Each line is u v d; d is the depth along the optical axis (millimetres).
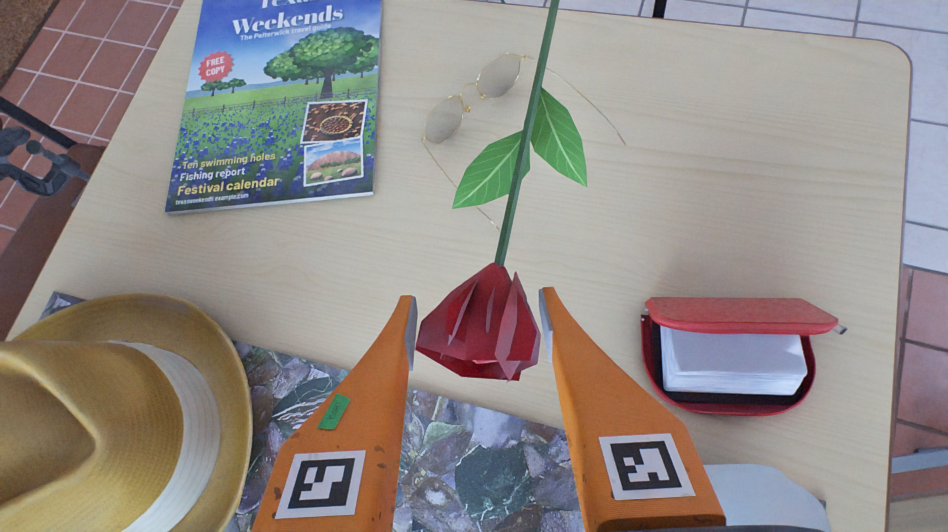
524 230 493
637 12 1450
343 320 492
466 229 502
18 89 1711
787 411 413
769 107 496
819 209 459
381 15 600
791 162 476
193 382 470
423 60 573
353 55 582
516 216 499
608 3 1474
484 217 503
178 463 425
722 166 484
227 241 537
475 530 417
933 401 1052
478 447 436
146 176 579
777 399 414
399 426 138
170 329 510
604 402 126
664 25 542
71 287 548
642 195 487
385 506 115
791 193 467
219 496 453
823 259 445
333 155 544
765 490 278
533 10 572
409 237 508
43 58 1740
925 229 1158
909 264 1140
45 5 1808
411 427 449
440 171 526
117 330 519
